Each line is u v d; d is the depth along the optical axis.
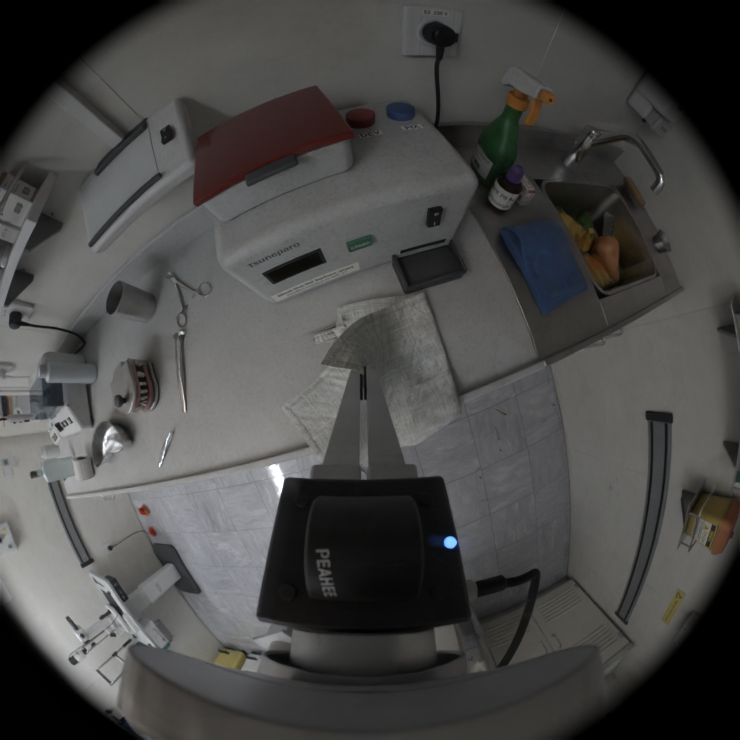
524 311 0.307
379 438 0.140
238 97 0.157
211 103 0.148
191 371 0.355
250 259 0.205
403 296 0.319
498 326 0.311
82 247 0.219
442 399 0.297
